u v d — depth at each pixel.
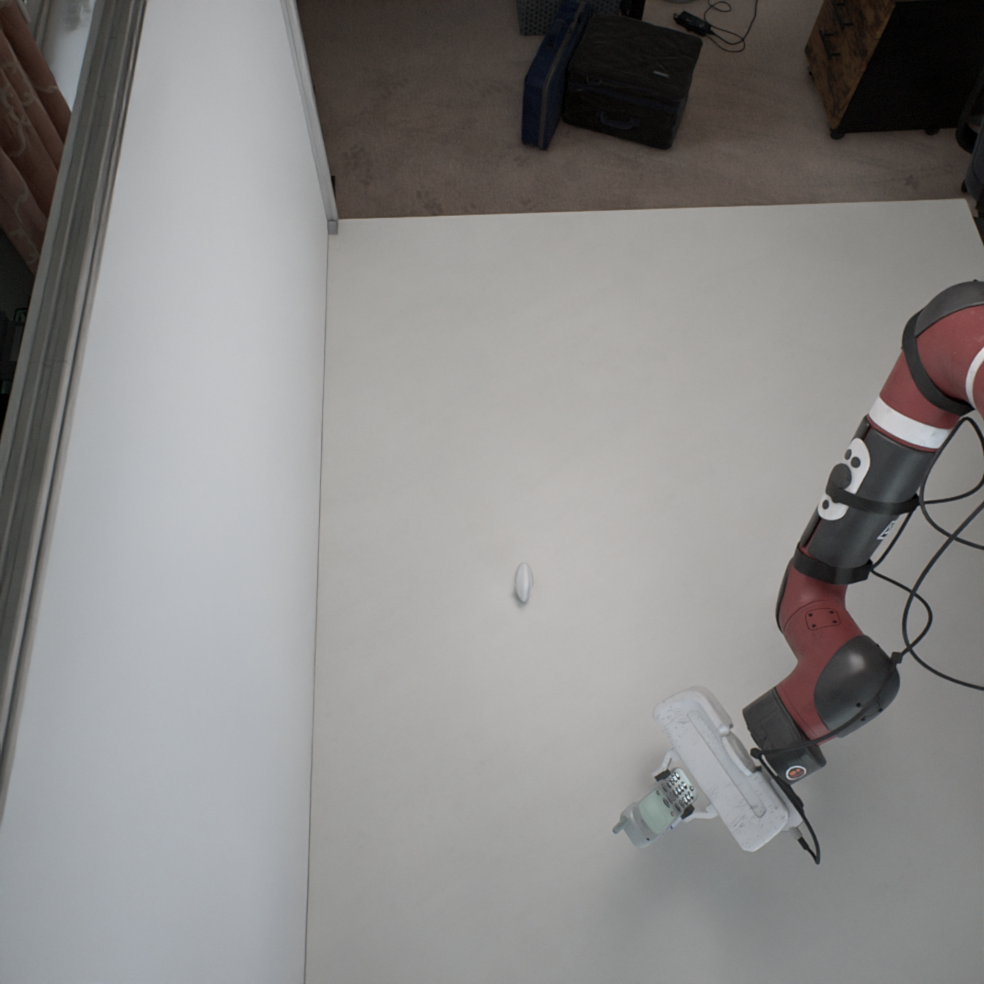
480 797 1.247
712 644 1.350
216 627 0.802
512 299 1.637
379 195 2.950
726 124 3.119
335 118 3.108
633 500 1.456
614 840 1.224
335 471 1.473
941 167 3.040
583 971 1.153
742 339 1.603
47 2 2.204
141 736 0.604
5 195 1.463
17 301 1.769
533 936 1.170
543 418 1.524
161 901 0.629
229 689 0.838
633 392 1.550
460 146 3.055
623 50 2.902
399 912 1.181
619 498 1.458
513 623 1.360
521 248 1.691
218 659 0.804
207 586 0.779
